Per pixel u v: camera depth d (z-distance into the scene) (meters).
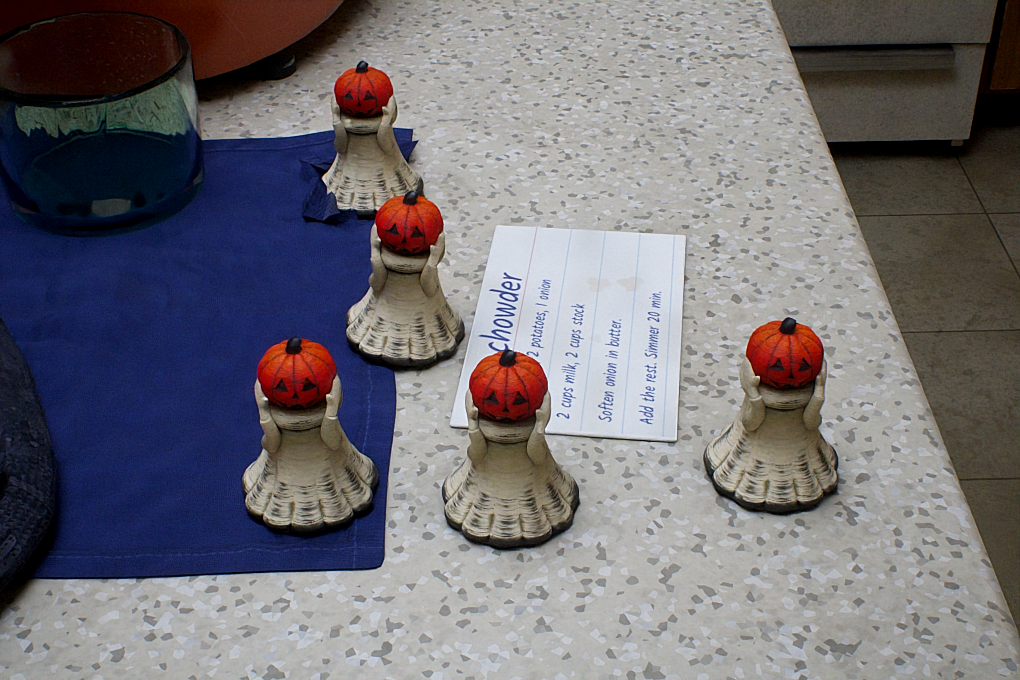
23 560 0.453
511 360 0.449
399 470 0.499
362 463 0.484
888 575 0.458
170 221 0.622
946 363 2.051
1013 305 2.158
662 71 0.730
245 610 0.449
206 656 0.435
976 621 0.442
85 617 0.447
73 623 0.446
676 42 0.755
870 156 2.504
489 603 0.450
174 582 0.459
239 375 0.539
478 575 0.460
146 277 0.584
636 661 0.432
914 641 0.436
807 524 0.476
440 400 0.528
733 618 0.444
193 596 0.454
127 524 0.478
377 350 0.539
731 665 0.430
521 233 0.611
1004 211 2.362
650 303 0.570
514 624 0.443
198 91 0.718
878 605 0.448
